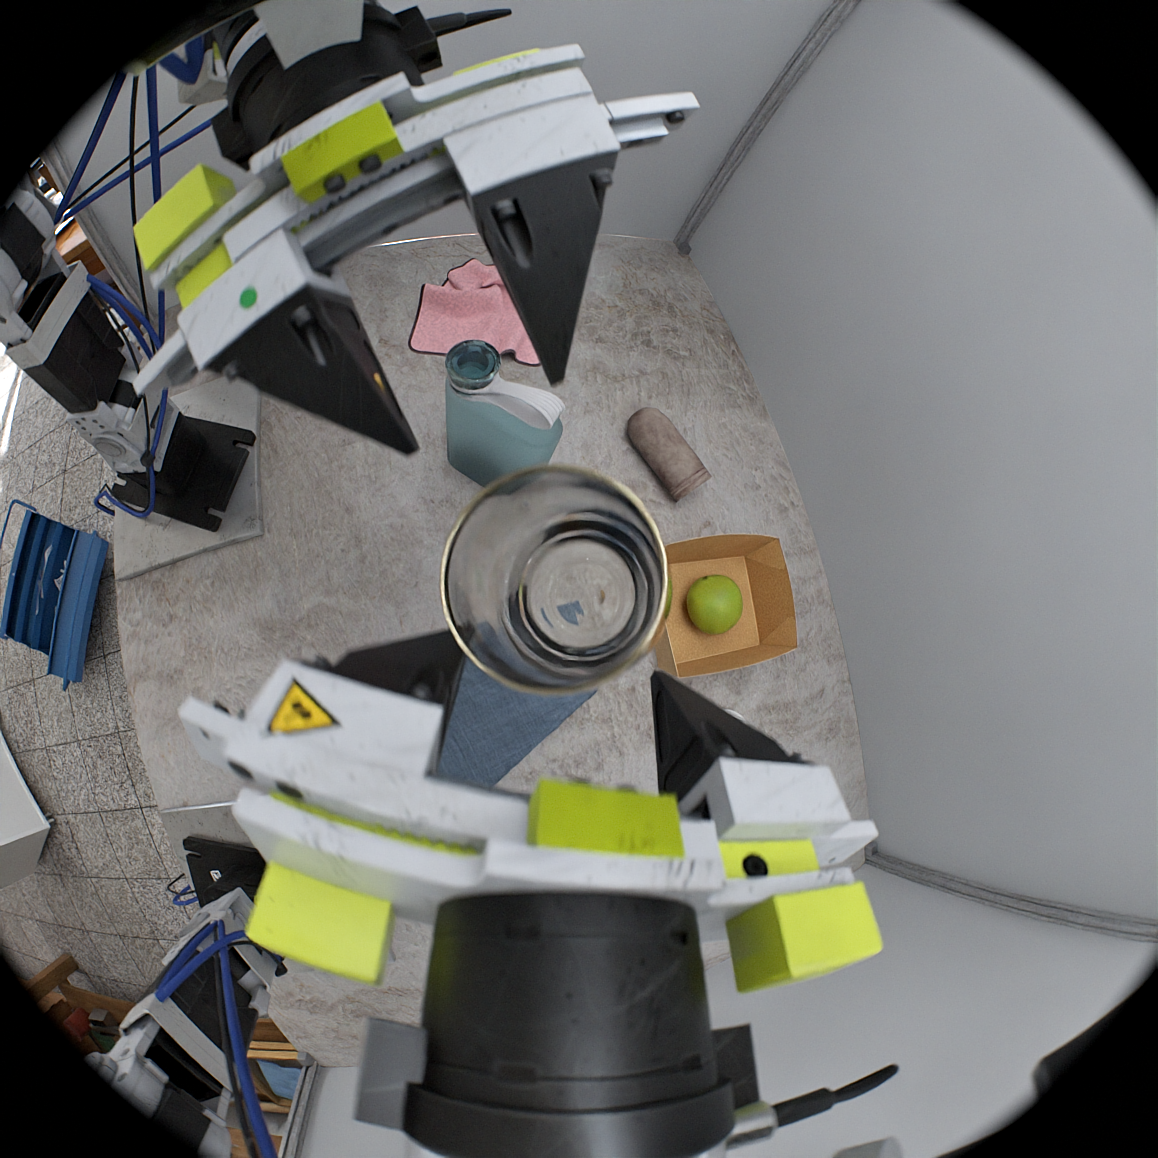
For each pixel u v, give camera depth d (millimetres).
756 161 430
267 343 89
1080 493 223
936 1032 178
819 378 517
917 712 472
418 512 467
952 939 295
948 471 375
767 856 92
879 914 420
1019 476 289
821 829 98
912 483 428
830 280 432
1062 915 187
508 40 224
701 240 621
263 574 407
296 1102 183
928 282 308
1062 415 221
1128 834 143
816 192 377
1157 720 140
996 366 275
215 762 82
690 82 312
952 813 408
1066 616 258
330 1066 281
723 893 74
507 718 454
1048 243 154
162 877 731
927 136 196
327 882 70
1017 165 129
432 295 481
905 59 136
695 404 595
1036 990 133
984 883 334
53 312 98
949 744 420
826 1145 108
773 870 89
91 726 746
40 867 475
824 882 79
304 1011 302
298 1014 298
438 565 464
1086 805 211
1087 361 174
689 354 612
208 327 78
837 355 473
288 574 416
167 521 363
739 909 75
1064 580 257
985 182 176
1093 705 222
